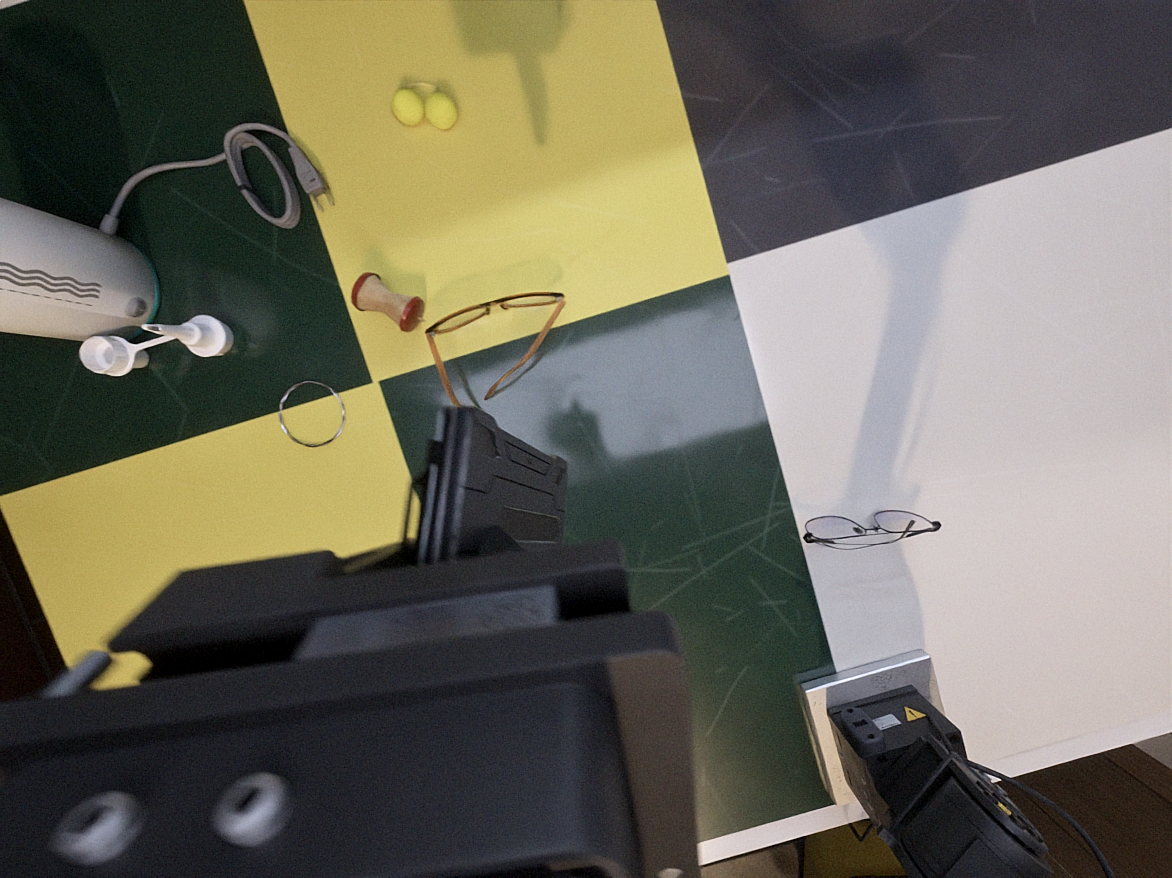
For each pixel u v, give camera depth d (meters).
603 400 0.487
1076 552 0.504
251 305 0.476
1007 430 0.493
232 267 0.473
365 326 0.479
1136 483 0.498
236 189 0.466
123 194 0.449
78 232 0.411
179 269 0.473
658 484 0.495
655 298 0.478
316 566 0.086
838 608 0.508
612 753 0.058
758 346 0.483
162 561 0.498
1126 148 0.470
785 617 0.508
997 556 0.504
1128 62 0.463
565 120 0.463
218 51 0.456
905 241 0.476
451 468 0.120
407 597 0.076
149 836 0.052
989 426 0.492
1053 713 0.520
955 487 0.497
